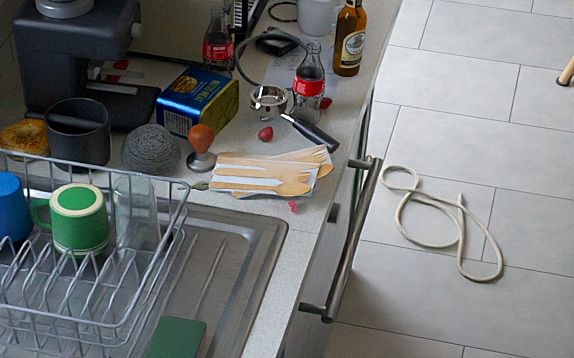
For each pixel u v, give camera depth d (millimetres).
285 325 1742
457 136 3435
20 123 2022
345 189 2370
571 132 3455
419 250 3095
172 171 1985
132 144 1952
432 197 3228
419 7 3915
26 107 2048
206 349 1711
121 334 1730
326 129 2071
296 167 1932
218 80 2033
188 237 1878
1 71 2154
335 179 1976
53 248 1856
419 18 3869
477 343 2868
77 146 1919
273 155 2019
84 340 1624
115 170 1807
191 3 2080
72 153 1932
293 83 2024
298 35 2267
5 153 1838
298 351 2178
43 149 1995
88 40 1905
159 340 1680
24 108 2102
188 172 1984
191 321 1706
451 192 3260
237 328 1733
